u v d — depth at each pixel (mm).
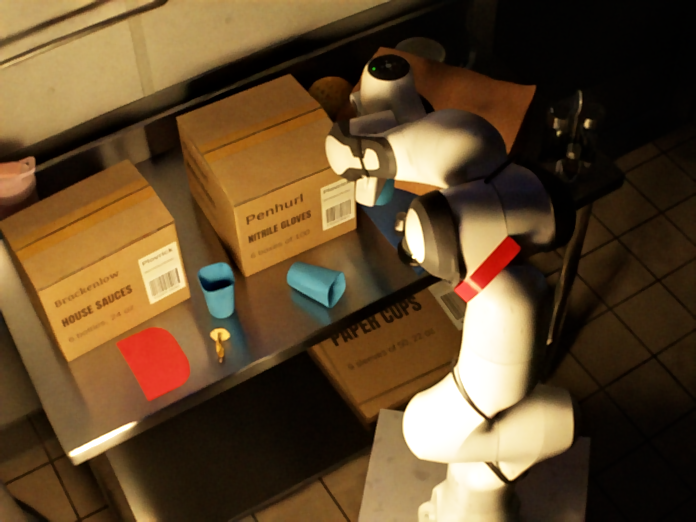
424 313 2663
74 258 1712
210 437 2471
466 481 1492
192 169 2010
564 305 2531
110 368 1842
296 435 2475
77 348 1838
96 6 1887
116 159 2137
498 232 1218
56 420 1769
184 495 2368
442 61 2277
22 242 1729
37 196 1933
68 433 1752
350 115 2033
